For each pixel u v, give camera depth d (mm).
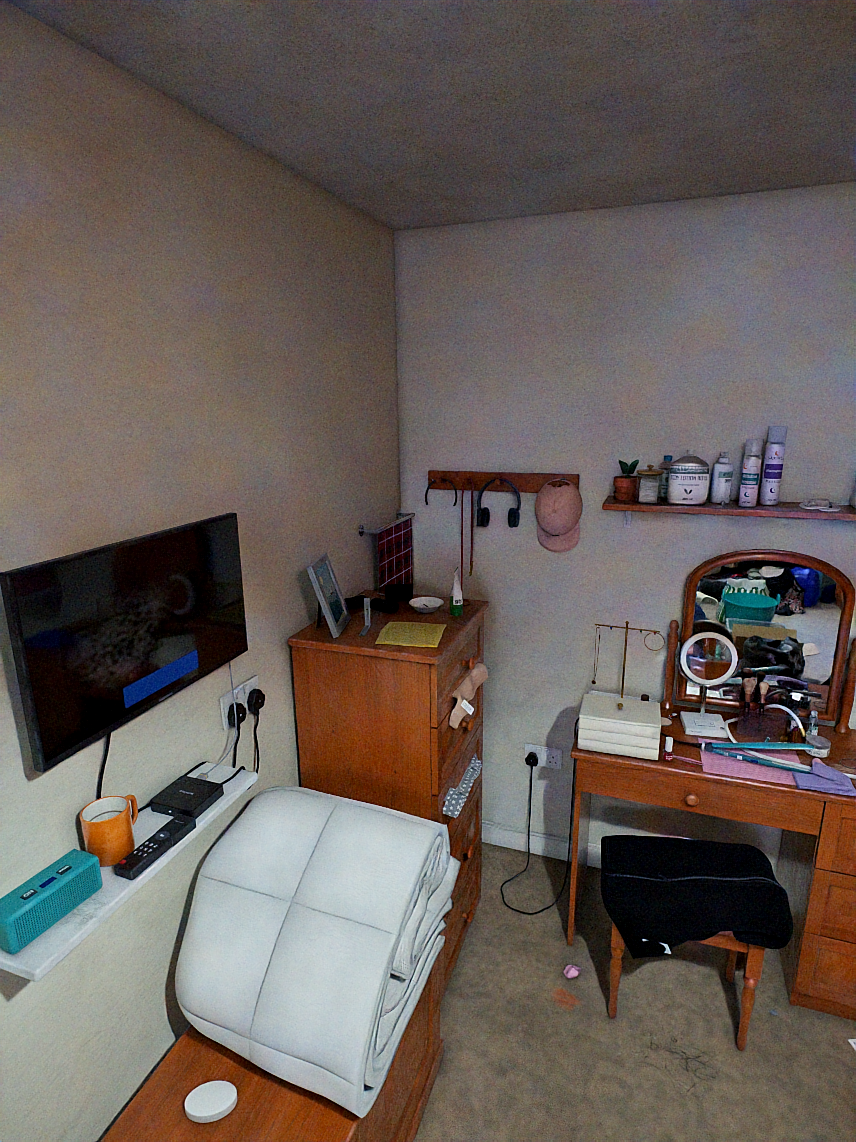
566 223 2072
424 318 2303
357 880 1365
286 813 1488
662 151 1560
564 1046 1881
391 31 1038
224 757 1488
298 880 1382
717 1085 1770
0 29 943
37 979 953
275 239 1614
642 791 1973
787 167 1680
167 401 1312
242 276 1504
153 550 1208
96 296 1133
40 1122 1157
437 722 1697
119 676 1157
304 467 1827
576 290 2111
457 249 2206
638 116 1364
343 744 1815
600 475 2229
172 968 1461
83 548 1148
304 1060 1229
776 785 1827
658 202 1969
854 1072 1799
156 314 1266
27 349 1020
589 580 2333
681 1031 1922
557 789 2587
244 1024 1276
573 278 2105
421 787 1760
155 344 1270
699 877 1855
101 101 1112
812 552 2064
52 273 1050
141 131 1197
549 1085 1775
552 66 1154
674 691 2327
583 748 2017
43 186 1024
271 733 1773
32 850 1098
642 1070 1812
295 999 1260
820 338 1916
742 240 1922
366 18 1002
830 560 2052
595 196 1902
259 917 1352
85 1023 1236
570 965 2128
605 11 991
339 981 1253
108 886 1116
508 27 1031
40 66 1004
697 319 2013
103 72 1111
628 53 1113
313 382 1837
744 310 1964
